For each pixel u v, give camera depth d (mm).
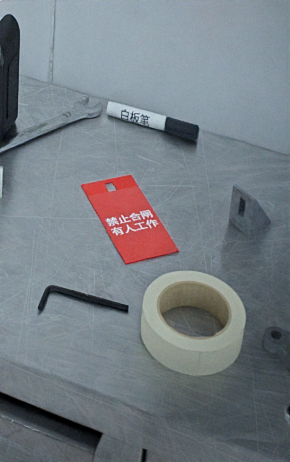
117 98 1507
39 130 1386
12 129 1401
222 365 1060
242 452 986
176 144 1385
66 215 1260
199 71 1435
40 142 1379
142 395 1035
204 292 1127
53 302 1140
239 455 989
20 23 1532
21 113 1432
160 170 1338
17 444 1139
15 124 1411
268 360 1075
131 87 1491
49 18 1508
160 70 1461
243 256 1208
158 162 1352
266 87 1399
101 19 1473
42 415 1088
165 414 1016
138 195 1293
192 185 1315
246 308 1138
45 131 1389
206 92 1442
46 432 1070
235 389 1043
